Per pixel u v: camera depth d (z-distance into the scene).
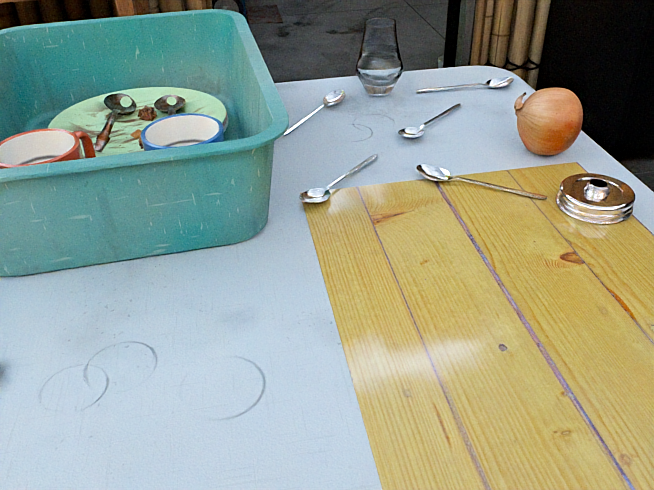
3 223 0.538
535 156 0.744
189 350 0.500
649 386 0.457
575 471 0.402
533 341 0.496
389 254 0.594
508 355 0.485
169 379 0.476
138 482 0.405
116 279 0.576
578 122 0.700
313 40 3.439
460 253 0.592
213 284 0.567
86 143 0.659
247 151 0.548
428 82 0.938
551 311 0.524
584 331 0.504
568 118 0.693
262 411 0.449
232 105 0.872
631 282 0.551
